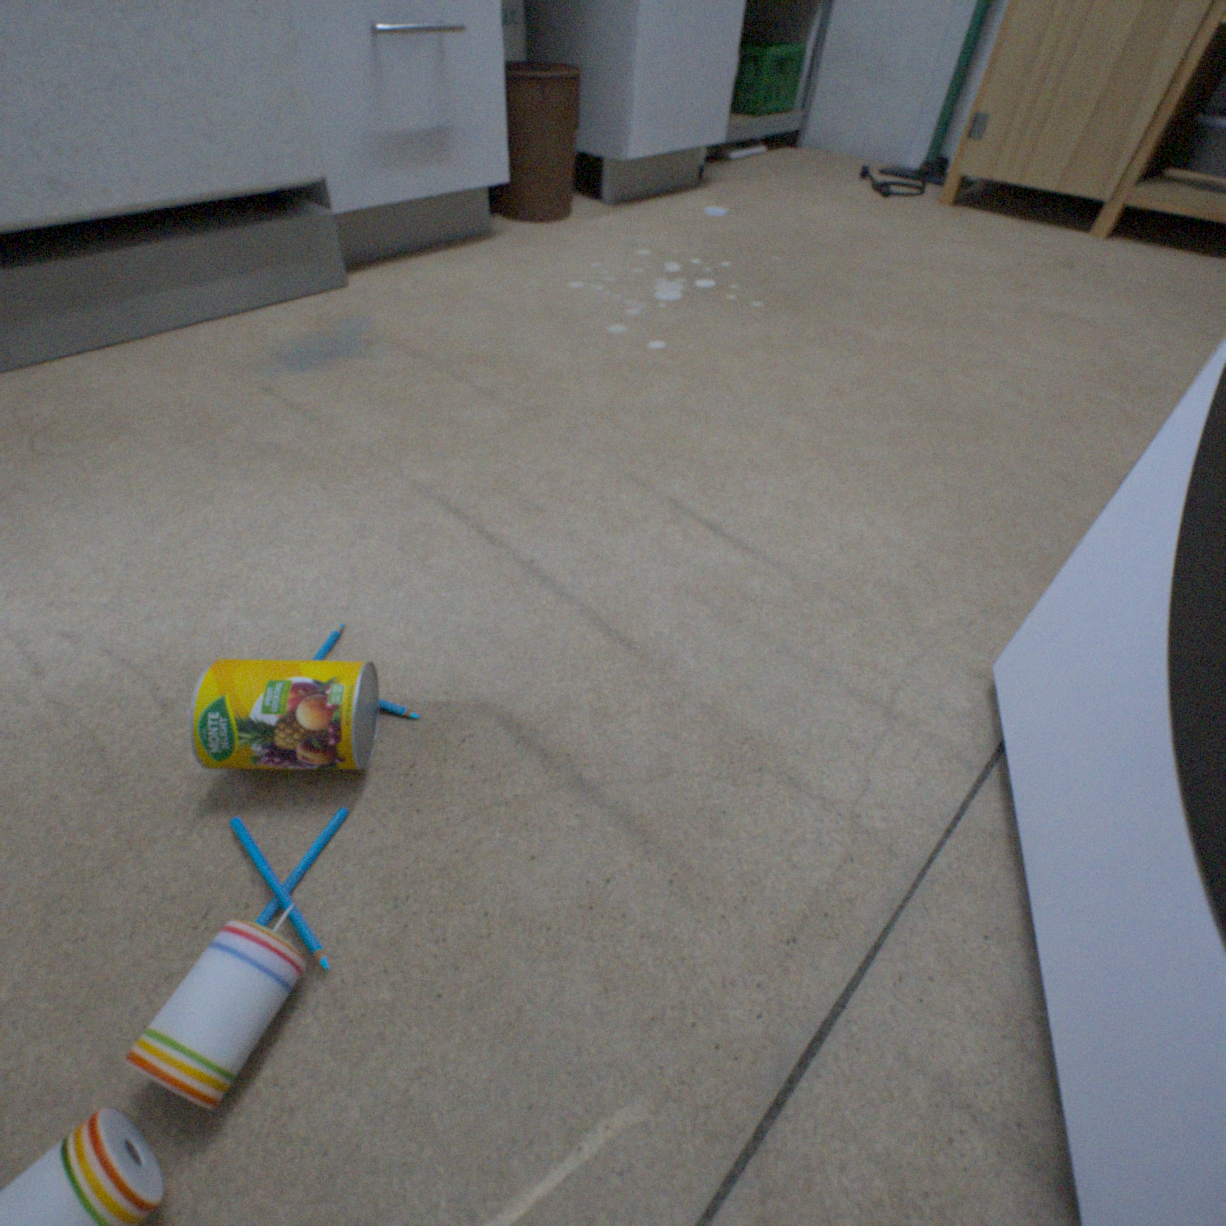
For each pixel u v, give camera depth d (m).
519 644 0.566
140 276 0.948
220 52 0.867
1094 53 1.399
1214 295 1.278
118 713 0.503
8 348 0.885
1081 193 1.521
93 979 0.373
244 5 0.860
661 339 1.045
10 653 0.542
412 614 0.588
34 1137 0.322
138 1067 0.304
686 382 0.938
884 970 0.388
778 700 0.531
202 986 0.327
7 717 0.497
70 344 0.931
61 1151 0.284
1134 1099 0.283
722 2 1.484
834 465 0.790
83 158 0.825
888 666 0.561
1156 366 1.027
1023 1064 0.356
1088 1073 0.314
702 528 0.692
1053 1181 0.322
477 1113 0.334
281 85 0.932
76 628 0.564
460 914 0.404
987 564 0.664
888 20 1.954
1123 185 1.478
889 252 1.418
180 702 0.512
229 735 0.419
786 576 0.641
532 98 1.332
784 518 0.710
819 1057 0.356
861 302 1.192
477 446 0.797
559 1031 0.361
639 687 0.536
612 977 0.381
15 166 0.786
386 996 0.371
